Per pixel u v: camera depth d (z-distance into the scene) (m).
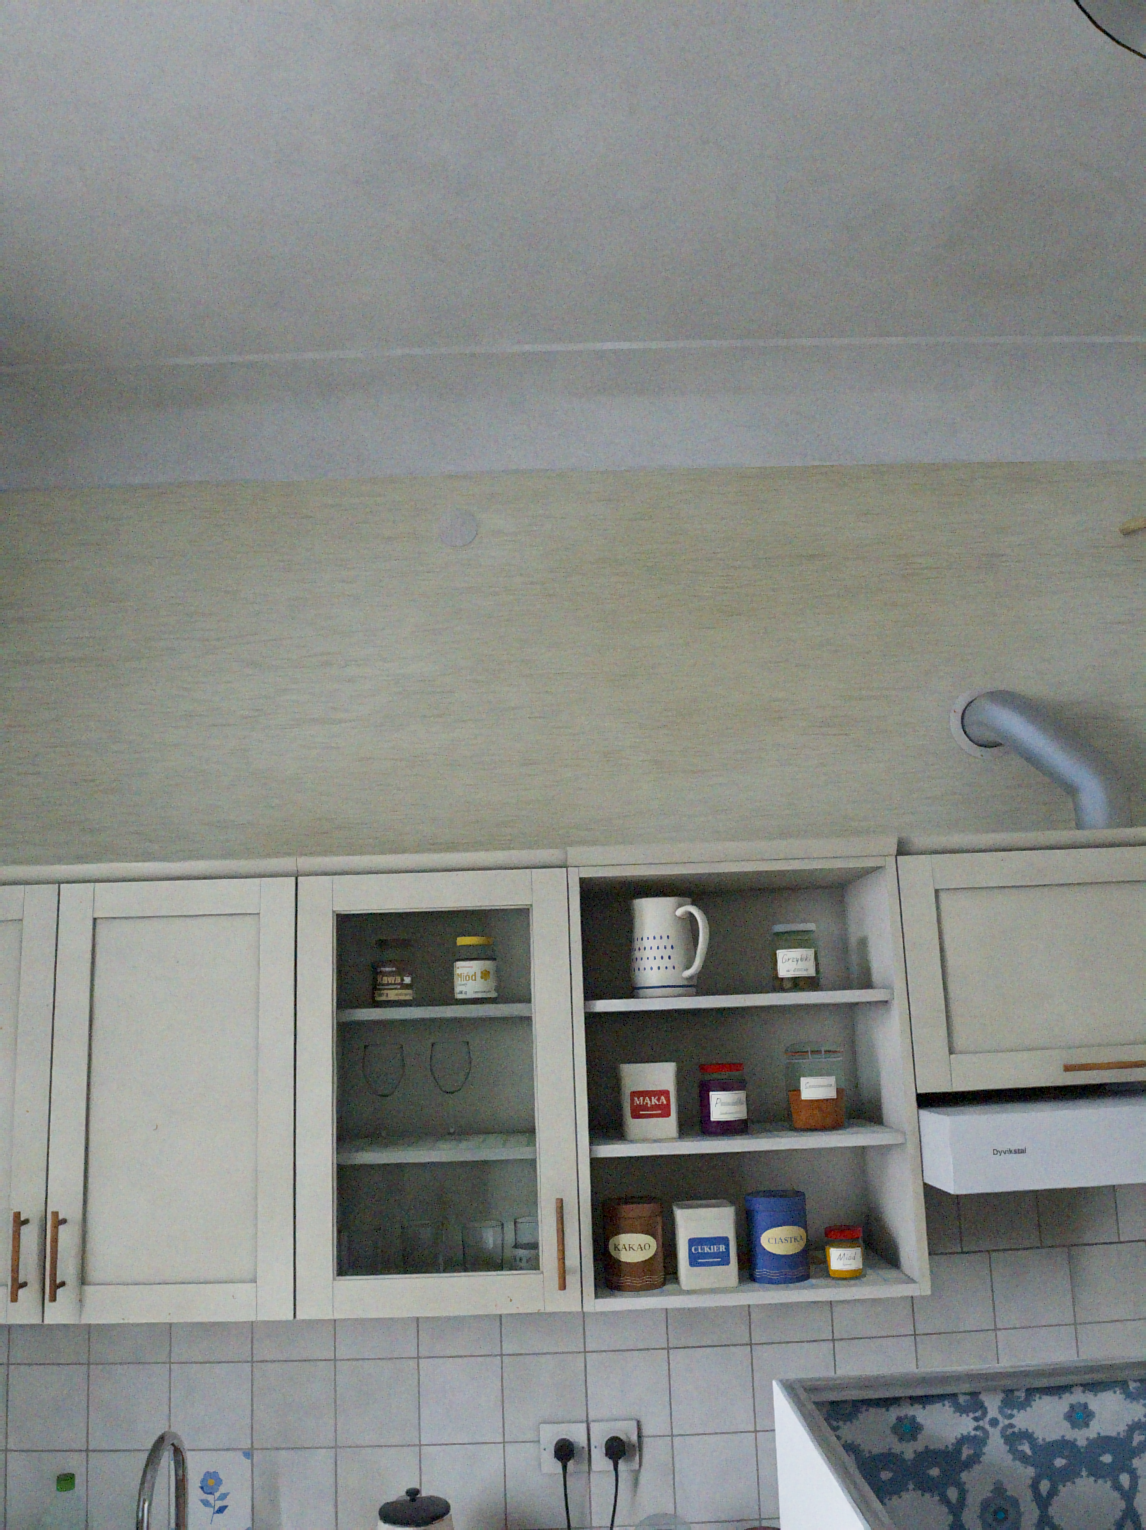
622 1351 2.109
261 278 2.085
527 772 2.344
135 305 2.143
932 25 1.577
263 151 1.775
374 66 1.622
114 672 2.381
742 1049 2.223
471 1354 2.105
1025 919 1.976
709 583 2.432
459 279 2.115
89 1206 1.864
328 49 1.587
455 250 2.033
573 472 2.483
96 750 2.346
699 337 2.326
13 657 2.386
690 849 1.969
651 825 2.323
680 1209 1.900
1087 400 2.489
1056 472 2.494
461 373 2.398
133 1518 2.037
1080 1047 1.931
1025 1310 2.127
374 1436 2.073
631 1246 1.890
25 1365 2.091
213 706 2.367
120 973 1.944
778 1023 2.234
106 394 2.404
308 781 2.336
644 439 2.486
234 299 2.142
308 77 1.635
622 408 2.473
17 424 2.445
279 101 1.677
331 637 2.400
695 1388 2.096
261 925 1.955
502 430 2.480
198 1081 1.908
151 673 2.381
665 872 1.980
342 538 2.447
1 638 2.395
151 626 2.403
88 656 2.388
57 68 1.590
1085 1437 1.247
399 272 2.087
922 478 2.488
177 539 2.444
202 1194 1.870
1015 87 1.691
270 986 1.934
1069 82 1.681
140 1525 1.729
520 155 1.810
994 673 2.396
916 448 2.495
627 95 1.694
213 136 1.738
